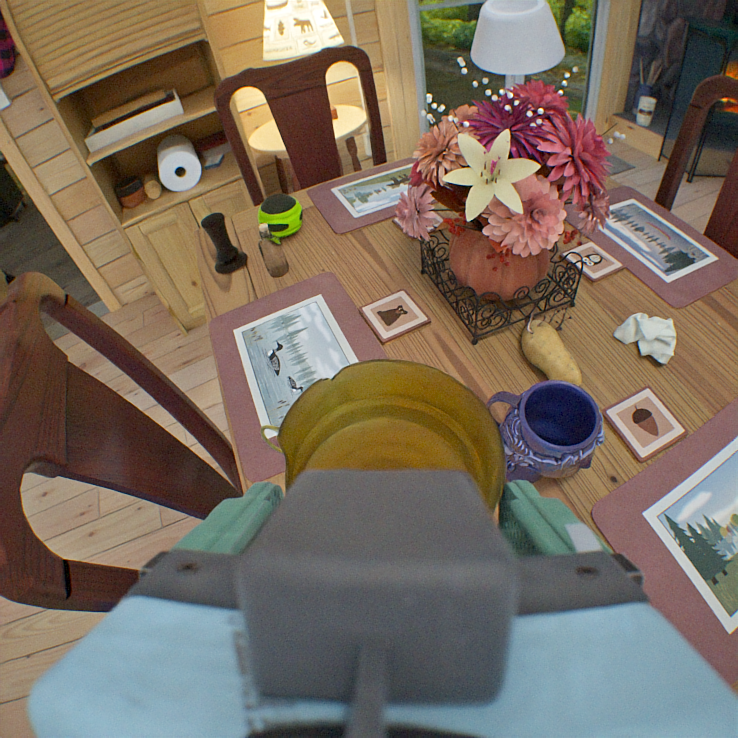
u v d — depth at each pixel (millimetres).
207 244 865
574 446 345
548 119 451
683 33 2134
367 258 734
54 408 359
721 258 597
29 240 3084
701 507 370
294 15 1196
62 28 892
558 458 358
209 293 749
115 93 1393
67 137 1093
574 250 655
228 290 743
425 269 667
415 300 647
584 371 515
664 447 419
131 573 317
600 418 366
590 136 388
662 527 368
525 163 404
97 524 1299
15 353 341
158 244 1495
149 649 50
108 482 382
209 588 69
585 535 101
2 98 1185
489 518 51
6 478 255
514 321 568
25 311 390
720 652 279
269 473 492
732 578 316
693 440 418
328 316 647
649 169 2207
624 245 652
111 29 956
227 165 1533
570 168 415
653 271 602
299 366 592
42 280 456
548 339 495
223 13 1369
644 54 2154
